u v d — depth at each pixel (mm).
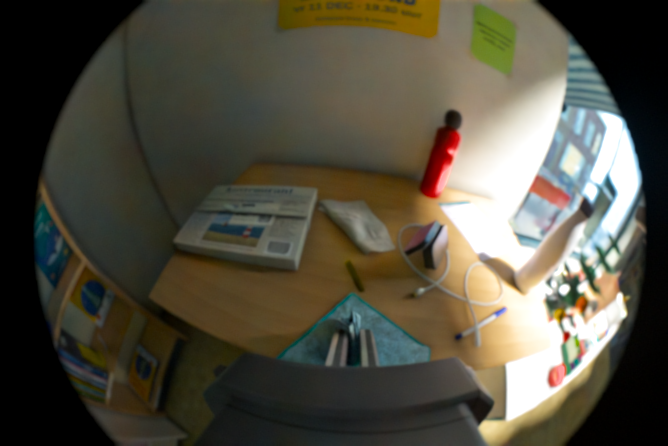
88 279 273
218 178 681
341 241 373
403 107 421
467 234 409
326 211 418
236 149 578
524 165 420
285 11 230
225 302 266
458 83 327
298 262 328
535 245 797
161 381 475
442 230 330
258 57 340
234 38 279
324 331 174
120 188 480
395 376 54
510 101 298
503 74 249
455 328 254
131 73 227
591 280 223
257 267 319
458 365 52
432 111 409
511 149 404
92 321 254
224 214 366
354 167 586
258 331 242
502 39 163
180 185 731
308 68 371
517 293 291
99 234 373
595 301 189
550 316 409
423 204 479
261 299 279
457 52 260
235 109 466
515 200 526
